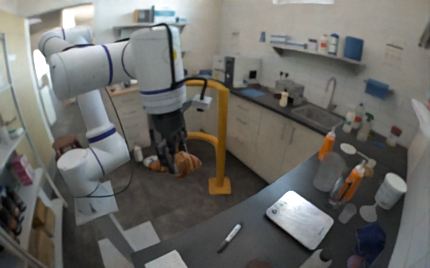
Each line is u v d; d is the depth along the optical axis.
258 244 0.471
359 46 1.067
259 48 2.190
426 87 0.753
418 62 0.759
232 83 2.081
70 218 1.227
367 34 1.068
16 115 0.962
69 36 0.515
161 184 1.843
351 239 0.443
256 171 2.080
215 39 2.766
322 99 1.663
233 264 0.413
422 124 0.247
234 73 2.032
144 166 2.083
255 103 1.700
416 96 0.851
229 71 2.042
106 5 1.595
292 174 0.768
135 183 1.810
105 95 2.128
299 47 1.551
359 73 1.260
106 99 2.159
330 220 0.512
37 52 4.983
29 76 1.260
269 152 1.732
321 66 1.564
